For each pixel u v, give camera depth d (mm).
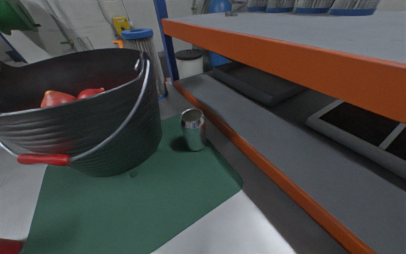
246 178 343
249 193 317
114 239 262
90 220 286
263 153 383
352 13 389
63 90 387
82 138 231
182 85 705
